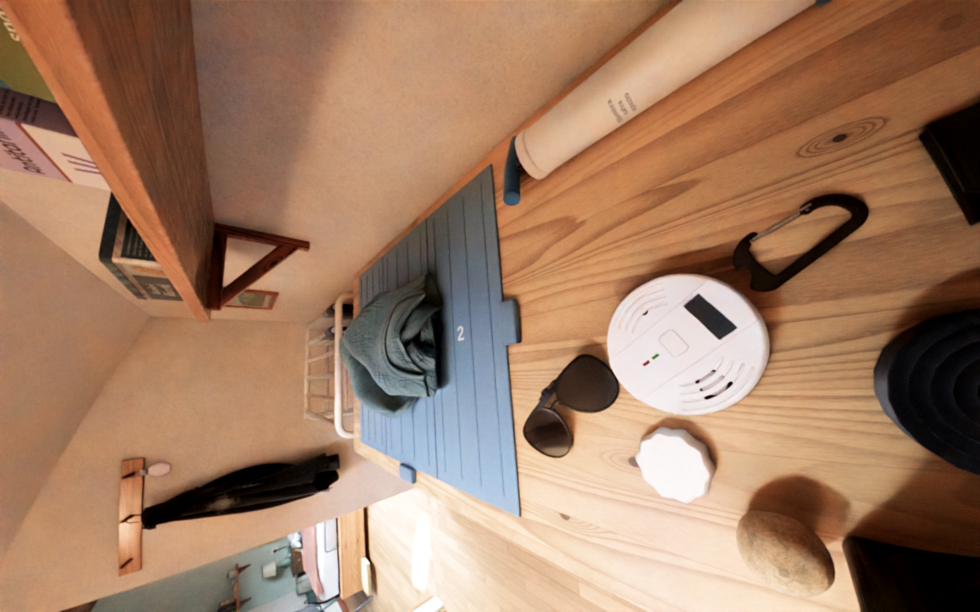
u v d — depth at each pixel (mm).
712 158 220
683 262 234
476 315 428
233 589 3408
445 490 477
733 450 203
